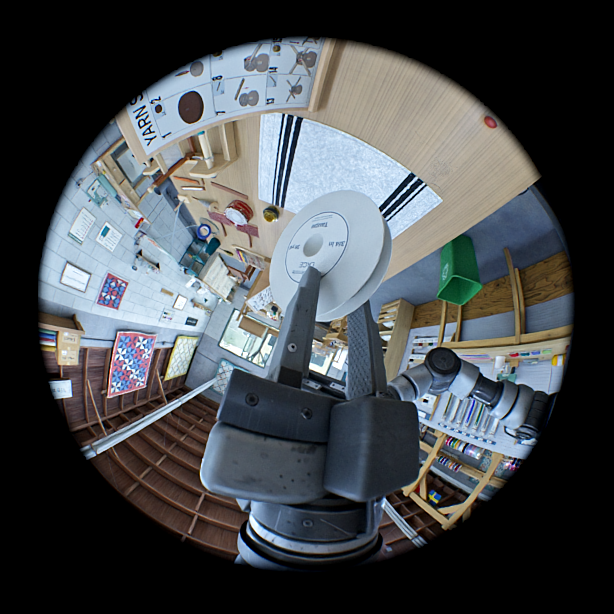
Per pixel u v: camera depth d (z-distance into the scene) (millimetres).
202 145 302
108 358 1506
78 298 752
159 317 3015
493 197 148
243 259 1453
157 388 3504
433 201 274
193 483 1465
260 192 489
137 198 1009
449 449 3126
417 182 255
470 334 1187
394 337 2257
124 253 1509
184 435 2767
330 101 152
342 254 139
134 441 1407
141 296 2246
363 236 127
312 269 134
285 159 335
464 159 134
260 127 243
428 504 494
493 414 142
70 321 584
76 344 633
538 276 402
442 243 369
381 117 153
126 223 1305
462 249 871
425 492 686
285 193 464
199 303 4810
